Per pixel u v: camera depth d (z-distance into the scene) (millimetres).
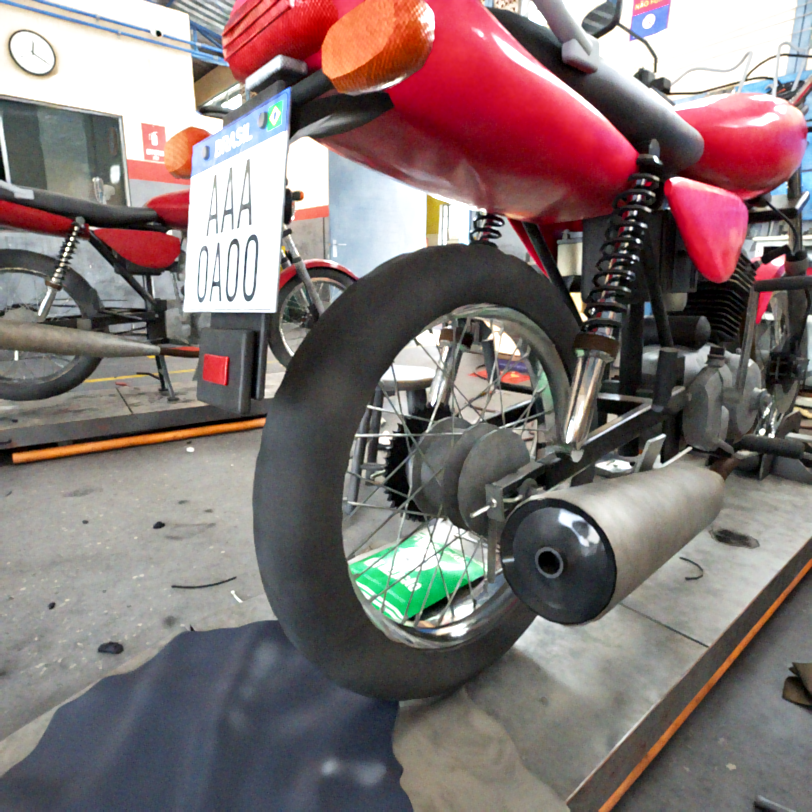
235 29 503
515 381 3731
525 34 562
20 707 912
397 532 1543
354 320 552
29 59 4042
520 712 727
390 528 1566
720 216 855
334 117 499
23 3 3985
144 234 2225
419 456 722
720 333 1163
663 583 1035
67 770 689
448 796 606
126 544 1457
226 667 795
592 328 692
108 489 1820
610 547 446
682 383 1018
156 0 7886
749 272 1168
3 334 1923
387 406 2993
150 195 4773
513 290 693
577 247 996
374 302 562
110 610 1175
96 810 630
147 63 4570
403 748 667
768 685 982
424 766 643
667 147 750
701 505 678
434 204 10678
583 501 470
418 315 587
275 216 419
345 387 536
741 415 1086
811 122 3353
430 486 715
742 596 996
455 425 761
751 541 1204
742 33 3606
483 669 759
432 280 597
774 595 1089
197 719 718
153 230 2412
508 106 532
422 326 603
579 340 688
